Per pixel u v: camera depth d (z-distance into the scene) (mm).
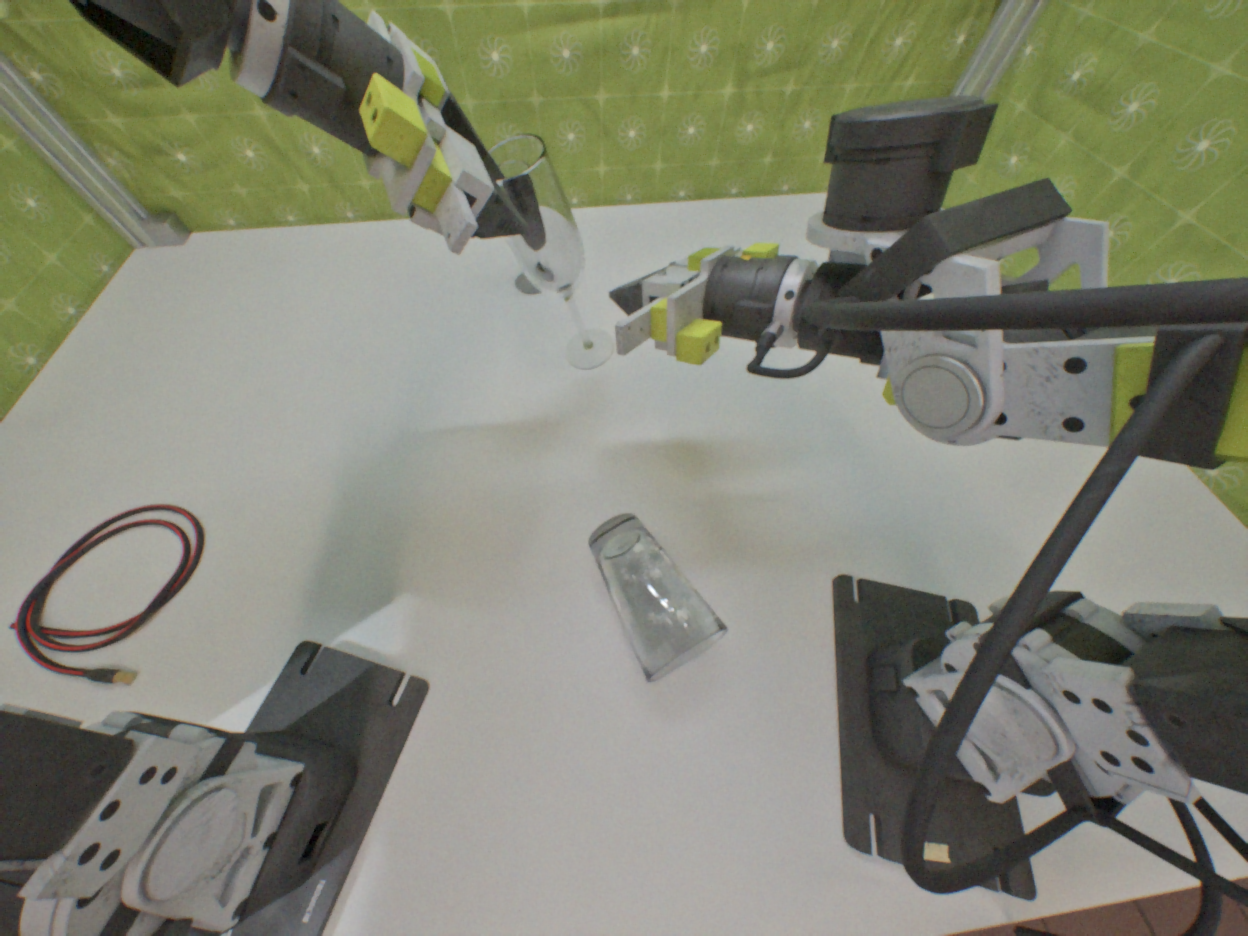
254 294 636
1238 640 178
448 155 233
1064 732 208
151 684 366
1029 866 299
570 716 355
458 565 421
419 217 236
